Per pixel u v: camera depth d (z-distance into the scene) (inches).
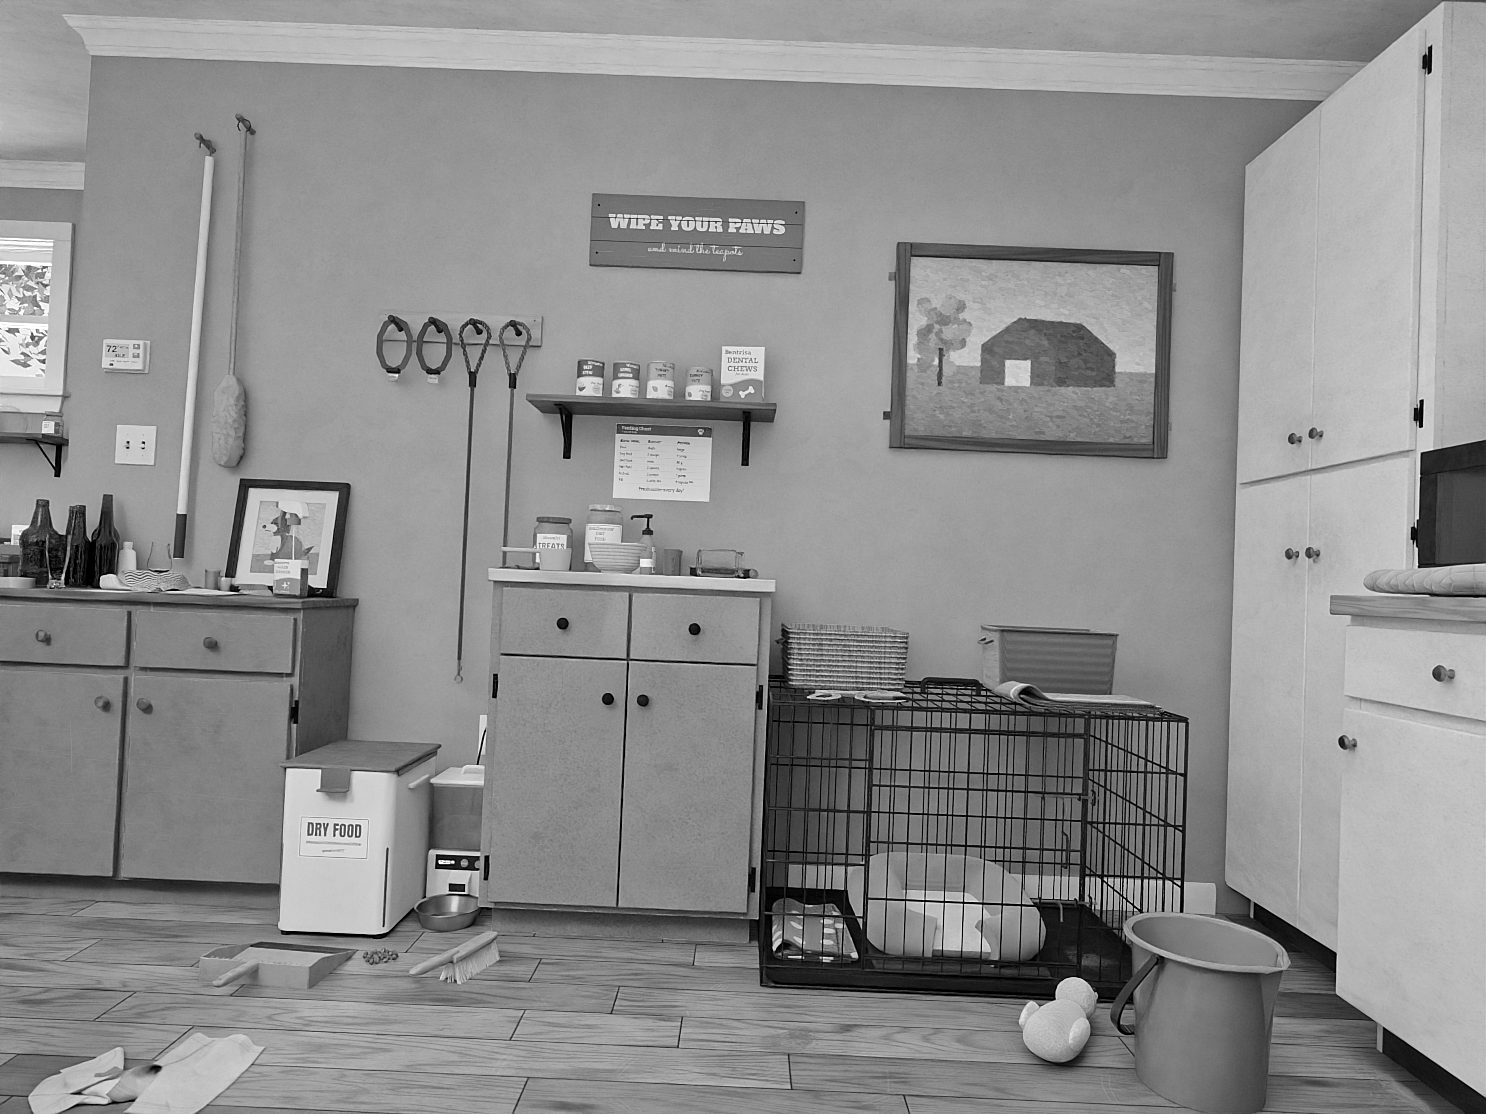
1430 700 64.42
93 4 103.56
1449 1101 66.02
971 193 106.49
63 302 146.16
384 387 106.46
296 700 92.67
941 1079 66.28
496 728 87.59
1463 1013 60.40
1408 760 66.29
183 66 107.52
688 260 105.86
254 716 91.98
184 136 107.33
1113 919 100.91
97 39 107.04
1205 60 104.71
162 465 106.44
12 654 92.30
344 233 106.92
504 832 87.33
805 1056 68.73
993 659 94.61
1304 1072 69.44
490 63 106.89
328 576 103.21
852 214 106.53
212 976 76.96
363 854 86.97
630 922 90.13
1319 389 88.75
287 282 106.83
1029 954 83.40
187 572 106.13
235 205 107.09
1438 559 72.01
